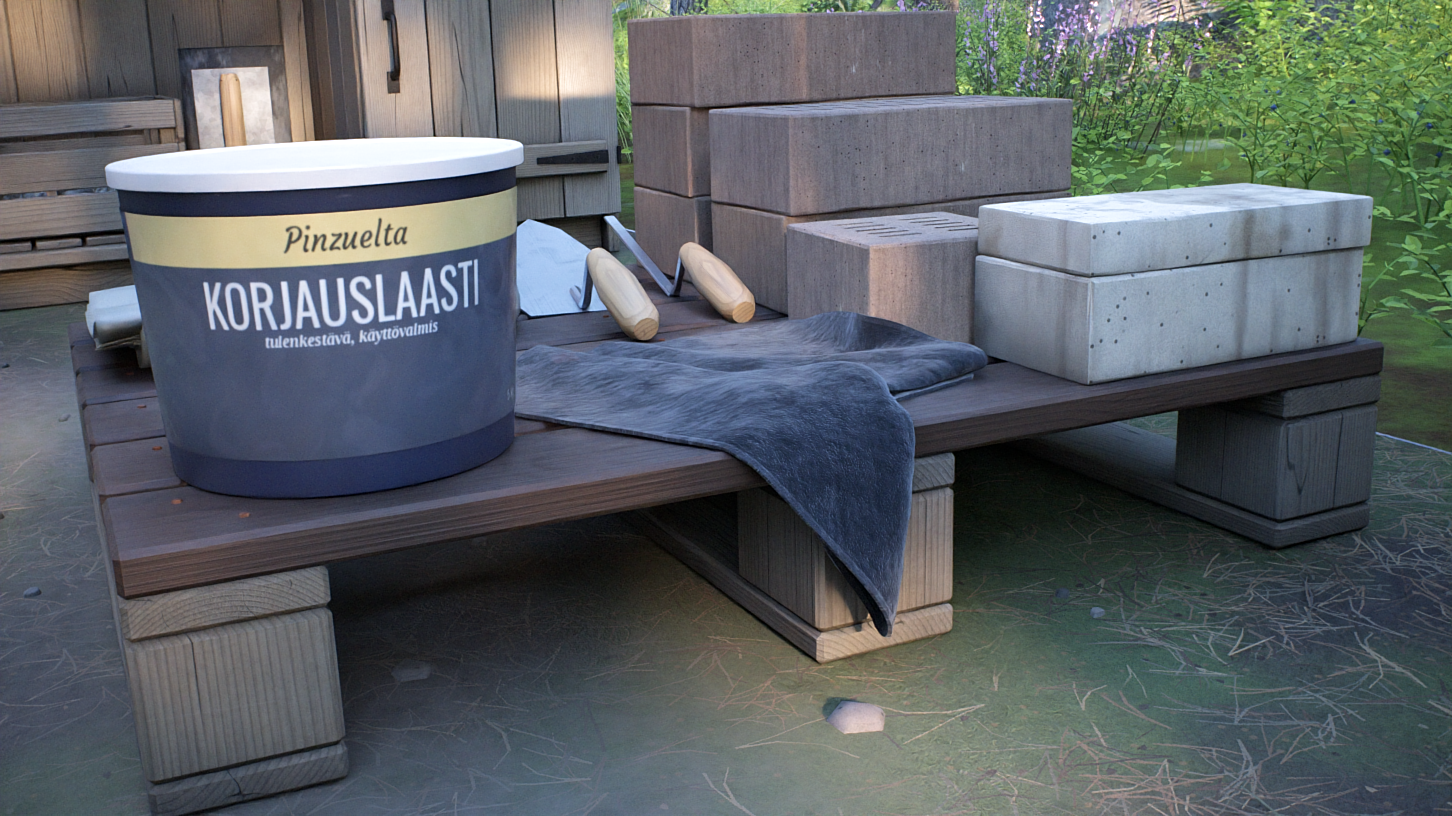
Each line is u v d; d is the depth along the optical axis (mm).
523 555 961
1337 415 920
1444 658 761
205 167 666
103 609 886
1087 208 878
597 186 2281
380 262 642
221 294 637
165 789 630
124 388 904
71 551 997
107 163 2001
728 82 1184
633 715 729
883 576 735
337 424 656
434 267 659
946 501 789
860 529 734
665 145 1232
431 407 675
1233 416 938
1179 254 843
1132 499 1036
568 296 1137
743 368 862
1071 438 1128
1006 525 990
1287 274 886
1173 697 729
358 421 658
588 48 2227
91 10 2267
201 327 647
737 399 759
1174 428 1217
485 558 958
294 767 654
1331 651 775
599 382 838
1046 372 866
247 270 631
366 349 650
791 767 672
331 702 655
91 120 1980
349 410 655
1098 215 843
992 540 961
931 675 764
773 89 1206
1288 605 838
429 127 2143
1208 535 957
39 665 805
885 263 905
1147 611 837
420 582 917
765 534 813
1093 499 1039
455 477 694
